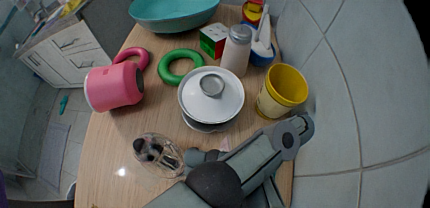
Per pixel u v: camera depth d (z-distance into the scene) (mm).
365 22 56
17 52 467
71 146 1064
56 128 1129
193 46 334
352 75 104
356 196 80
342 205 97
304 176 200
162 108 283
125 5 723
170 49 335
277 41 341
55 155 1033
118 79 215
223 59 265
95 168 249
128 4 749
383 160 54
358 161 91
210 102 206
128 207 224
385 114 56
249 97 281
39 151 1051
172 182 238
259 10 315
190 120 250
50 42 539
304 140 58
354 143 102
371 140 76
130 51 320
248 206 53
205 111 209
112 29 694
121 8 698
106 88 215
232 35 206
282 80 230
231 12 386
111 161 253
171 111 280
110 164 251
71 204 625
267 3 378
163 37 353
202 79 203
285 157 51
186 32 355
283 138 52
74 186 709
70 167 1000
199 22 298
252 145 56
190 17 267
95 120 284
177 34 354
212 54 303
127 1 725
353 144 104
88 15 472
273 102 202
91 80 209
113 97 226
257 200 51
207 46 298
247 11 328
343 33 103
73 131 1112
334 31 121
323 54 160
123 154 257
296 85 210
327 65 154
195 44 336
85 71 881
